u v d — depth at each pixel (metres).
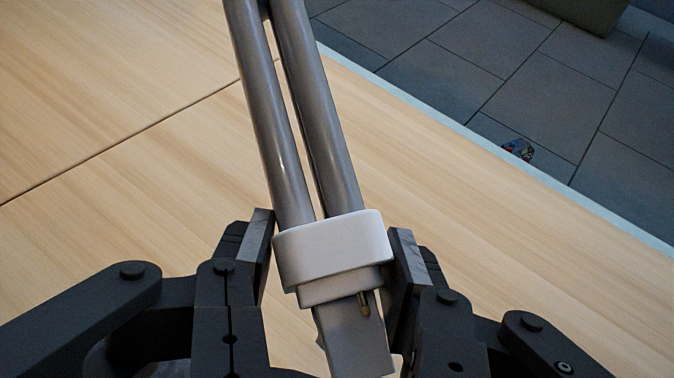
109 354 0.100
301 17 0.151
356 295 0.134
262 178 0.406
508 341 0.103
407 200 0.422
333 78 0.526
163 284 0.106
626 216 1.323
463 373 0.078
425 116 0.513
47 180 0.364
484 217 0.427
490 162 0.481
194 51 0.509
